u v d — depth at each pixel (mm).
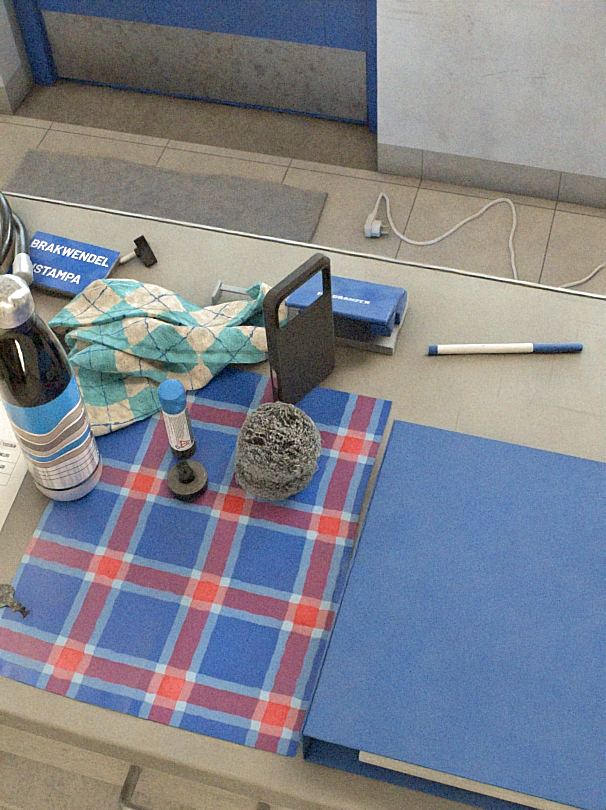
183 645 1030
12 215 1357
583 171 2627
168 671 1015
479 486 1049
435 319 1246
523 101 2531
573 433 1145
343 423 1168
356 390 1194
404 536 1023
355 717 924
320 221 2720
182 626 1041
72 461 1076
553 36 2387
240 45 2835
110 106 3030
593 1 2299
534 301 1253
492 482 1051
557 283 2558
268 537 1090
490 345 1208
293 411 1102
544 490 1043
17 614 1058
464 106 2588
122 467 1151
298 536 1090
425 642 960
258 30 2786
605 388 1176
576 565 995
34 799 1453
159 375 1185
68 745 1092
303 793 944
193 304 1261
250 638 1030
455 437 1084
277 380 1132
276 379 1208
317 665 1011
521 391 1180
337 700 933
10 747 1156
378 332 1213
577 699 922
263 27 2775
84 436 1072
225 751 969
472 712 920
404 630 968
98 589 1069
